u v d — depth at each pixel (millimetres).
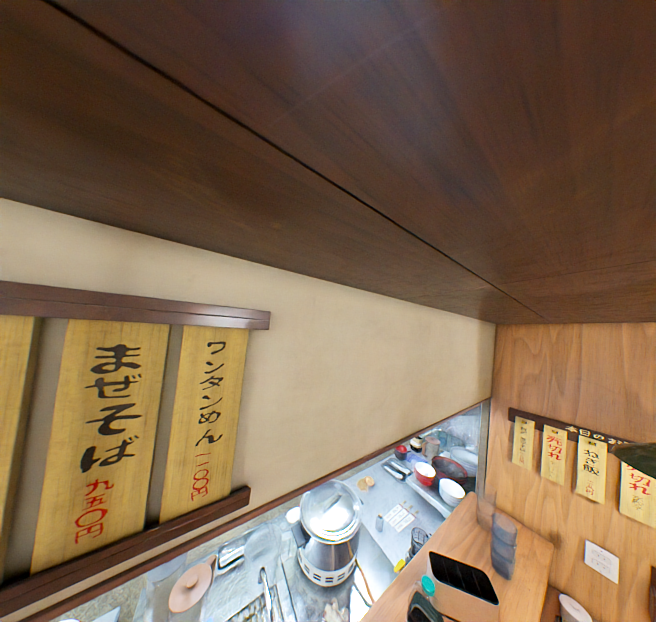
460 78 71
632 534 620
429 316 583
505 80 71
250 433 283
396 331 487
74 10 61
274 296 298
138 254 208
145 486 205
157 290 218
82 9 60
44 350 175
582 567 693
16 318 156
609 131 86
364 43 64
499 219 151
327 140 97
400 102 80
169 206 158
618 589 631
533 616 548
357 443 416
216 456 243
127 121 93
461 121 85
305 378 335
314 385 347
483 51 64
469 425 1055
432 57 66
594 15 56
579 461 706
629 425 644
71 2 59
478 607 514
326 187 128
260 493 295
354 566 781
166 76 76
